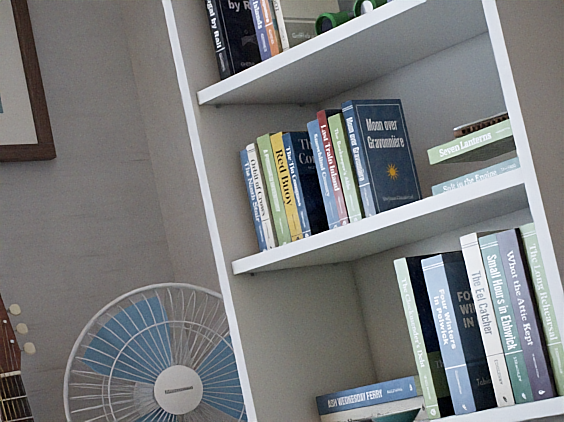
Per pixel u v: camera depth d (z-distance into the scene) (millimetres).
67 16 2820
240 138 2350
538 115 1867
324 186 2177
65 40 2804
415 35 2143
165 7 2331
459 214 2079
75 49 2814
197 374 2408
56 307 2649
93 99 2814
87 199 2750
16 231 2631
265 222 2262
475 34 2217
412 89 2331
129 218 2804
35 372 2588
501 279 1935
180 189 2814
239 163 2336
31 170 2683
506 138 1926
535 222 1839
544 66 1900
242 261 2255
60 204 2707
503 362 1943
